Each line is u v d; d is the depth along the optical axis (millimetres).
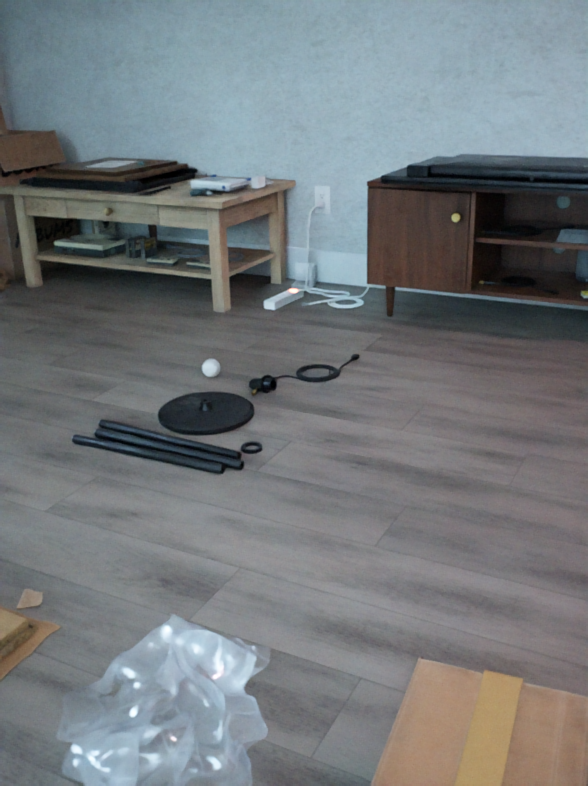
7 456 2084
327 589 1535
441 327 2969
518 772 915
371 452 2056
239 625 1444
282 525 1747
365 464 1997
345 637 1408
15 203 3510
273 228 3503
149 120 3734
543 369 2557
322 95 3319
